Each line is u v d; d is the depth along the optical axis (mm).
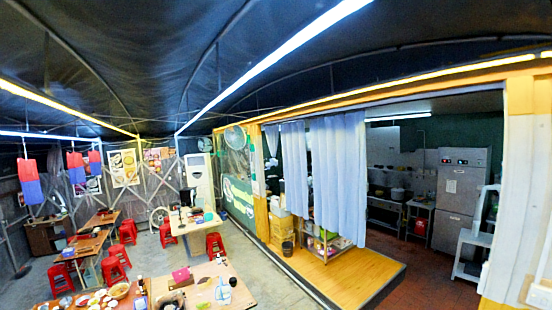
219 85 1254
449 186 2777
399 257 3173
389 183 4435
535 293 672
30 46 801
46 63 757
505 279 824
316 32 948
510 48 740
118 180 4603
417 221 3368
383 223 4122
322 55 1301
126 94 2348
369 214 4701
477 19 622
